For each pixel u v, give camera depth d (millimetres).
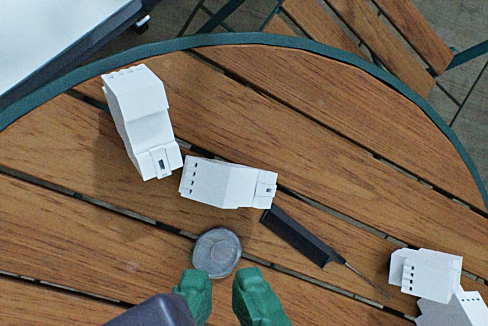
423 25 885
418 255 543
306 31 787
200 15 1170
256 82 467
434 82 914
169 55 428
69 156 405
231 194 382
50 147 398
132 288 442
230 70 455
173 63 431
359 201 539
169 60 429
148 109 351
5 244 394
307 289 525
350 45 826
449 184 593
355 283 552
